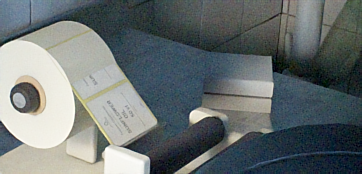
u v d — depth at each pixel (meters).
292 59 1.722
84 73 1.061
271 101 1.359
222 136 1.125
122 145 1.043
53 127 1.074
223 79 1.351
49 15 1.507
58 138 1.075
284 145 0.224
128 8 1.606
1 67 1.089
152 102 1.375
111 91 1.074
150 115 1.091
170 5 1.779
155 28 1.758
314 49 1.704
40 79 1.062
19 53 1.068
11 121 1.106
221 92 1.358
